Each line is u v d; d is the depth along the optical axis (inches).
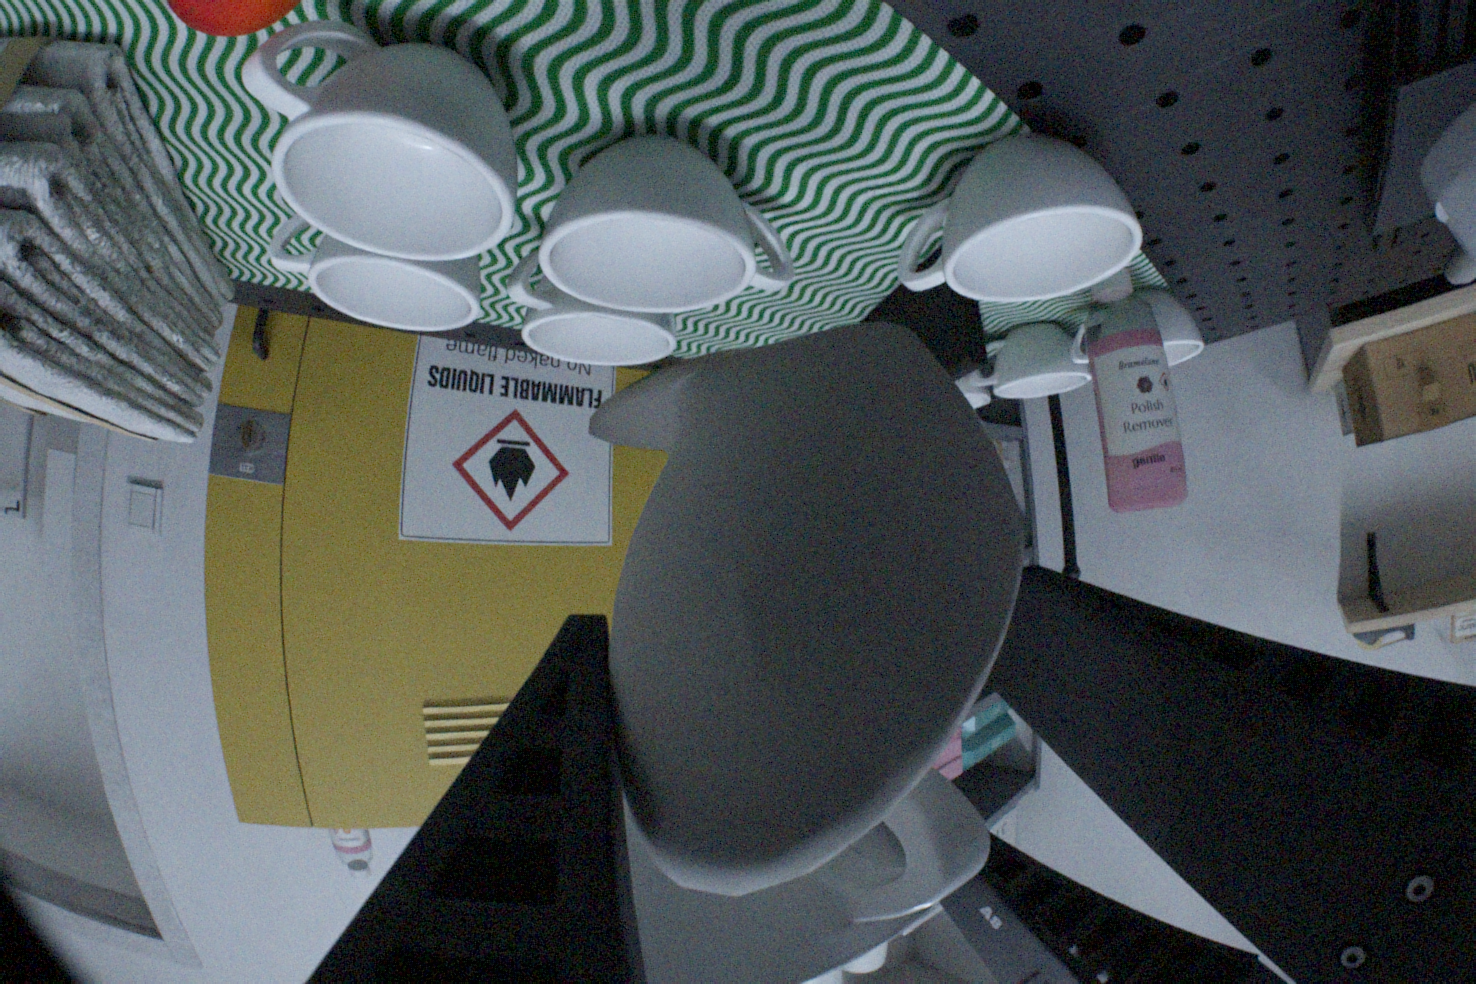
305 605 14.93
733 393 2.39
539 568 22.14
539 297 10.64
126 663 14.14
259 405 15.42
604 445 25.78
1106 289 14.28
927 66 7.43
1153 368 12.73
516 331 18.02
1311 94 6.35
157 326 6.92
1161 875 31.30
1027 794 46.49
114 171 4.23
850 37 6.91
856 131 9.03
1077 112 8.22
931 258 13.63
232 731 10.84
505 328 17.66
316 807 12.00
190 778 14.49
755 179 10.39
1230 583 36.81
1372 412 18.47
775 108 8.40
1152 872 32.19
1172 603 40.84
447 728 17.21
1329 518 30.53
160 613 17.50
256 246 9.99
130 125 4.27
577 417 25.18
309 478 16.38
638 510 26.13
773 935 1.98
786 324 18.56
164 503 19.79
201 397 10.00
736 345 20.58
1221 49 6.08
